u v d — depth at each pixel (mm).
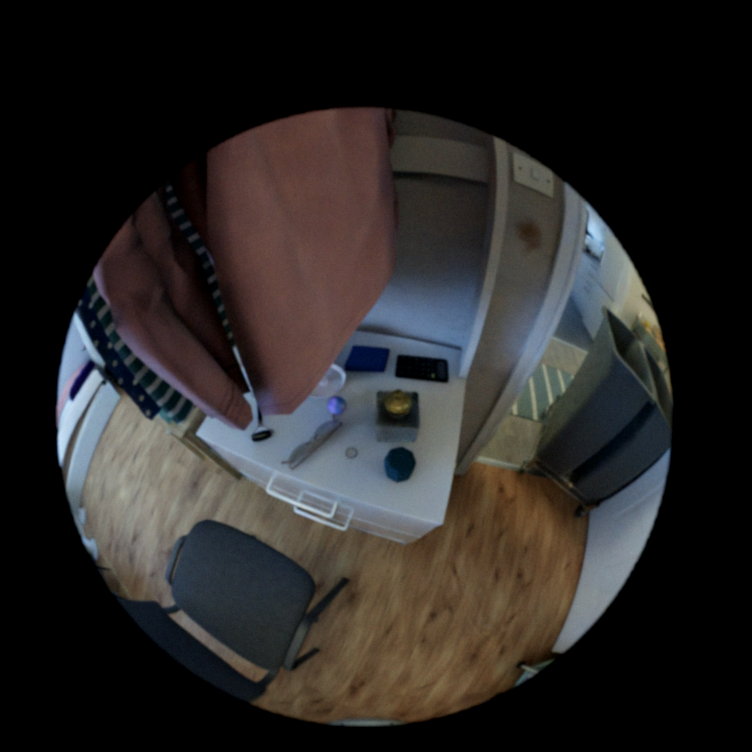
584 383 675
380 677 602
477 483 1122
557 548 845
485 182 219
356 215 191
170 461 1301
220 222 66
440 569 911
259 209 80
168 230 53
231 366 136
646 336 782
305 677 595
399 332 622
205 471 1254
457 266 418
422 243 403
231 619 455
